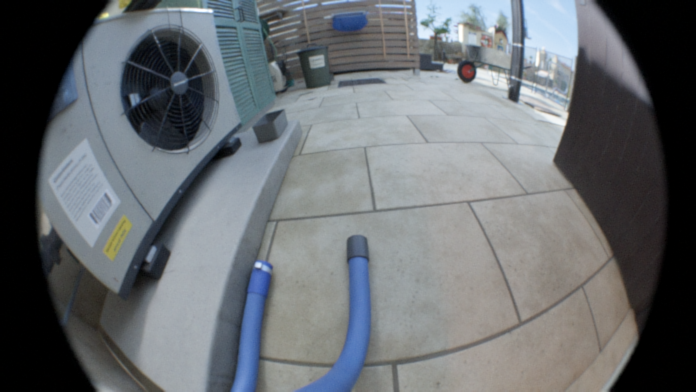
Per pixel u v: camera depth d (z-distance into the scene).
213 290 0.324
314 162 0.829
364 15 1.752
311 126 1.172
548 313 0.261
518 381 0.180
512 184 0.602
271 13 1.665
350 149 0.877
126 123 0.239
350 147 0.894
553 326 0.231
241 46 1.057
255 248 0.494
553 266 0.341
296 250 0.511
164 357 0.187
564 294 0.272
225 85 0.706
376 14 1.901
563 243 0.377
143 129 0.401
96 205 0.164
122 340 0.164
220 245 0.414
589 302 0.210
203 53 0.486
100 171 0.174
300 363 0.301
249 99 1.332
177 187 0.476
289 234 0.554
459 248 0.455
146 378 0.163
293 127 0.926
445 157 0.763
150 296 0.292
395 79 2.310
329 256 0.489
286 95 2.236
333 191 0.673
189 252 0.402
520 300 0.316
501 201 0.550
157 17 0.178
